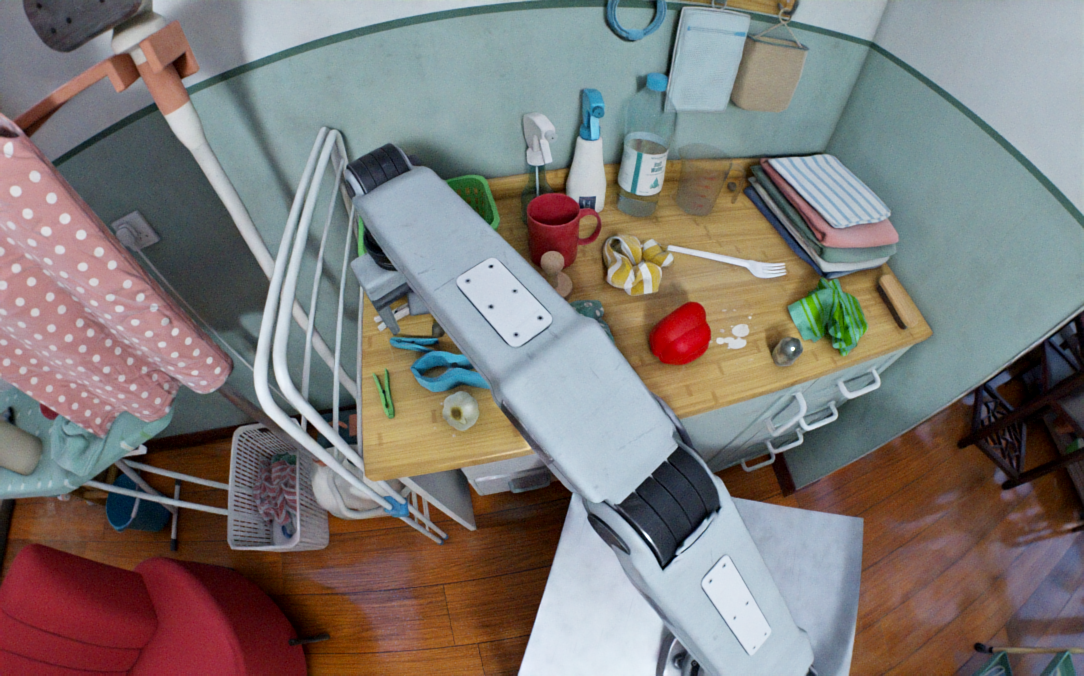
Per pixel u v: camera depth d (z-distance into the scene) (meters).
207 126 0.478
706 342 0.537
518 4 0.476
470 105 0.608
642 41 0.557
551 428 0.235
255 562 1.100
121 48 0.188
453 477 1.043
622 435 0.244
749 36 0.524
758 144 0.778
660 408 0.255
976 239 0.480
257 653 0.675
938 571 1.011
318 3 0.396
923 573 1.019
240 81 0.444
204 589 0.697
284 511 1.091
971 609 0.902
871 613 0.978
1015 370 1.460
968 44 0.365
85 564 0.505
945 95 0.450
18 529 0.967
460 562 1.155
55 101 0.191
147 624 0.570
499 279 0.268
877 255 0.627
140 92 0.379
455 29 0.490
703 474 0.237
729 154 0.794
